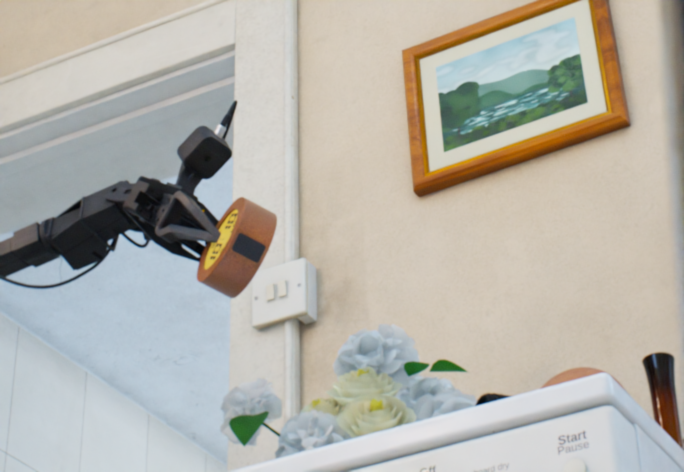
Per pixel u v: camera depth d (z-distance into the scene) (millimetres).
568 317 2343
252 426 1940
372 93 2720
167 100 2995
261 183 2703
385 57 2747
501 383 2338
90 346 4038
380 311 2493
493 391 2337
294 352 2504
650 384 1848
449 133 2588
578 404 1465
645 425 1509
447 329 2424
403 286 2497
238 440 1999
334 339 2505
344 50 2796
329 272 2573
